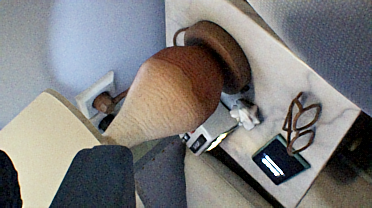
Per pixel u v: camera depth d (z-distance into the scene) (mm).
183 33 869
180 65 723
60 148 609
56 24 731
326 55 134
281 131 824
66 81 850
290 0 130
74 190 96
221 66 771
